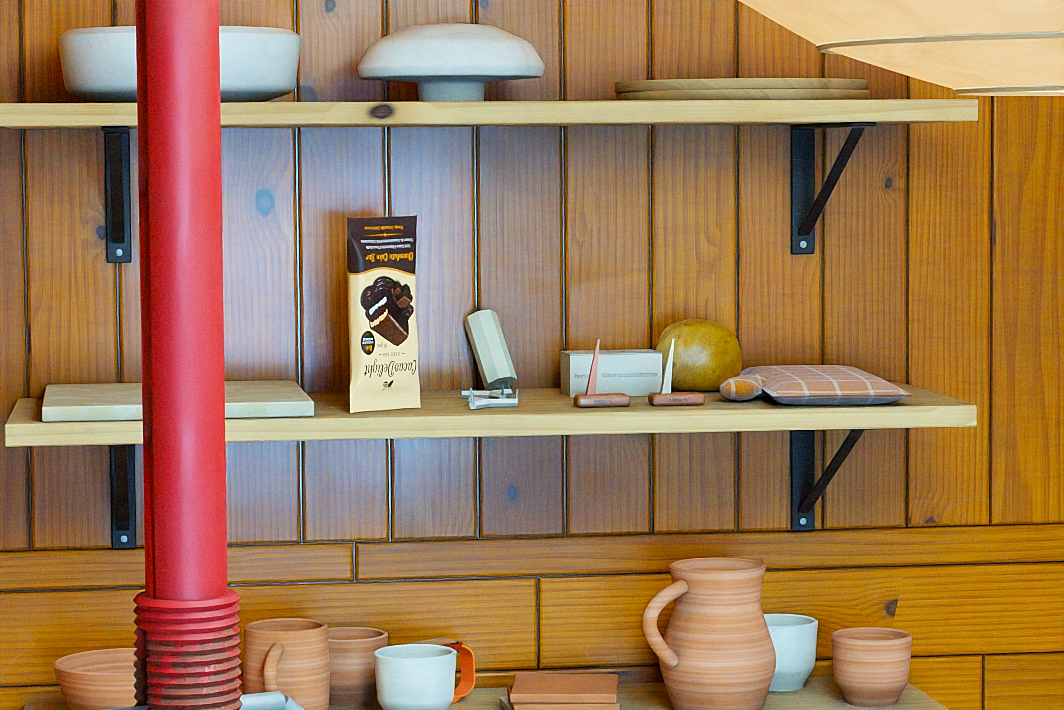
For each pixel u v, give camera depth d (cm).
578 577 276.7
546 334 274.5
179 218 131.8
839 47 115.2
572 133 273.4
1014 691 283.8
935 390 280.4
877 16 108.7
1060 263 281.3
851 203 277.9
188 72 131.5
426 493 273.9
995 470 281.9
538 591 276.5
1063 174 280.7
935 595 281.9
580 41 272.9
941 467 281.1
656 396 253.7
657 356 265.1
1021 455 282.2
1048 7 104.4
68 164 266.9
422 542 274.3
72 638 270.1
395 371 250.7
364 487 273.0
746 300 277.1
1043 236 280.9
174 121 131.5
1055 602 283.7
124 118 240.7
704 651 258.1
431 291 272.6
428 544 274.3
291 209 270.1
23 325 267.4
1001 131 279.5
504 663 276.2
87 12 266.1
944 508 281.4
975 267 280.1
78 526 269.4
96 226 267.6
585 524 276.4
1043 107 279.9
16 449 268.1
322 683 257.1
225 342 270.2
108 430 242.4
